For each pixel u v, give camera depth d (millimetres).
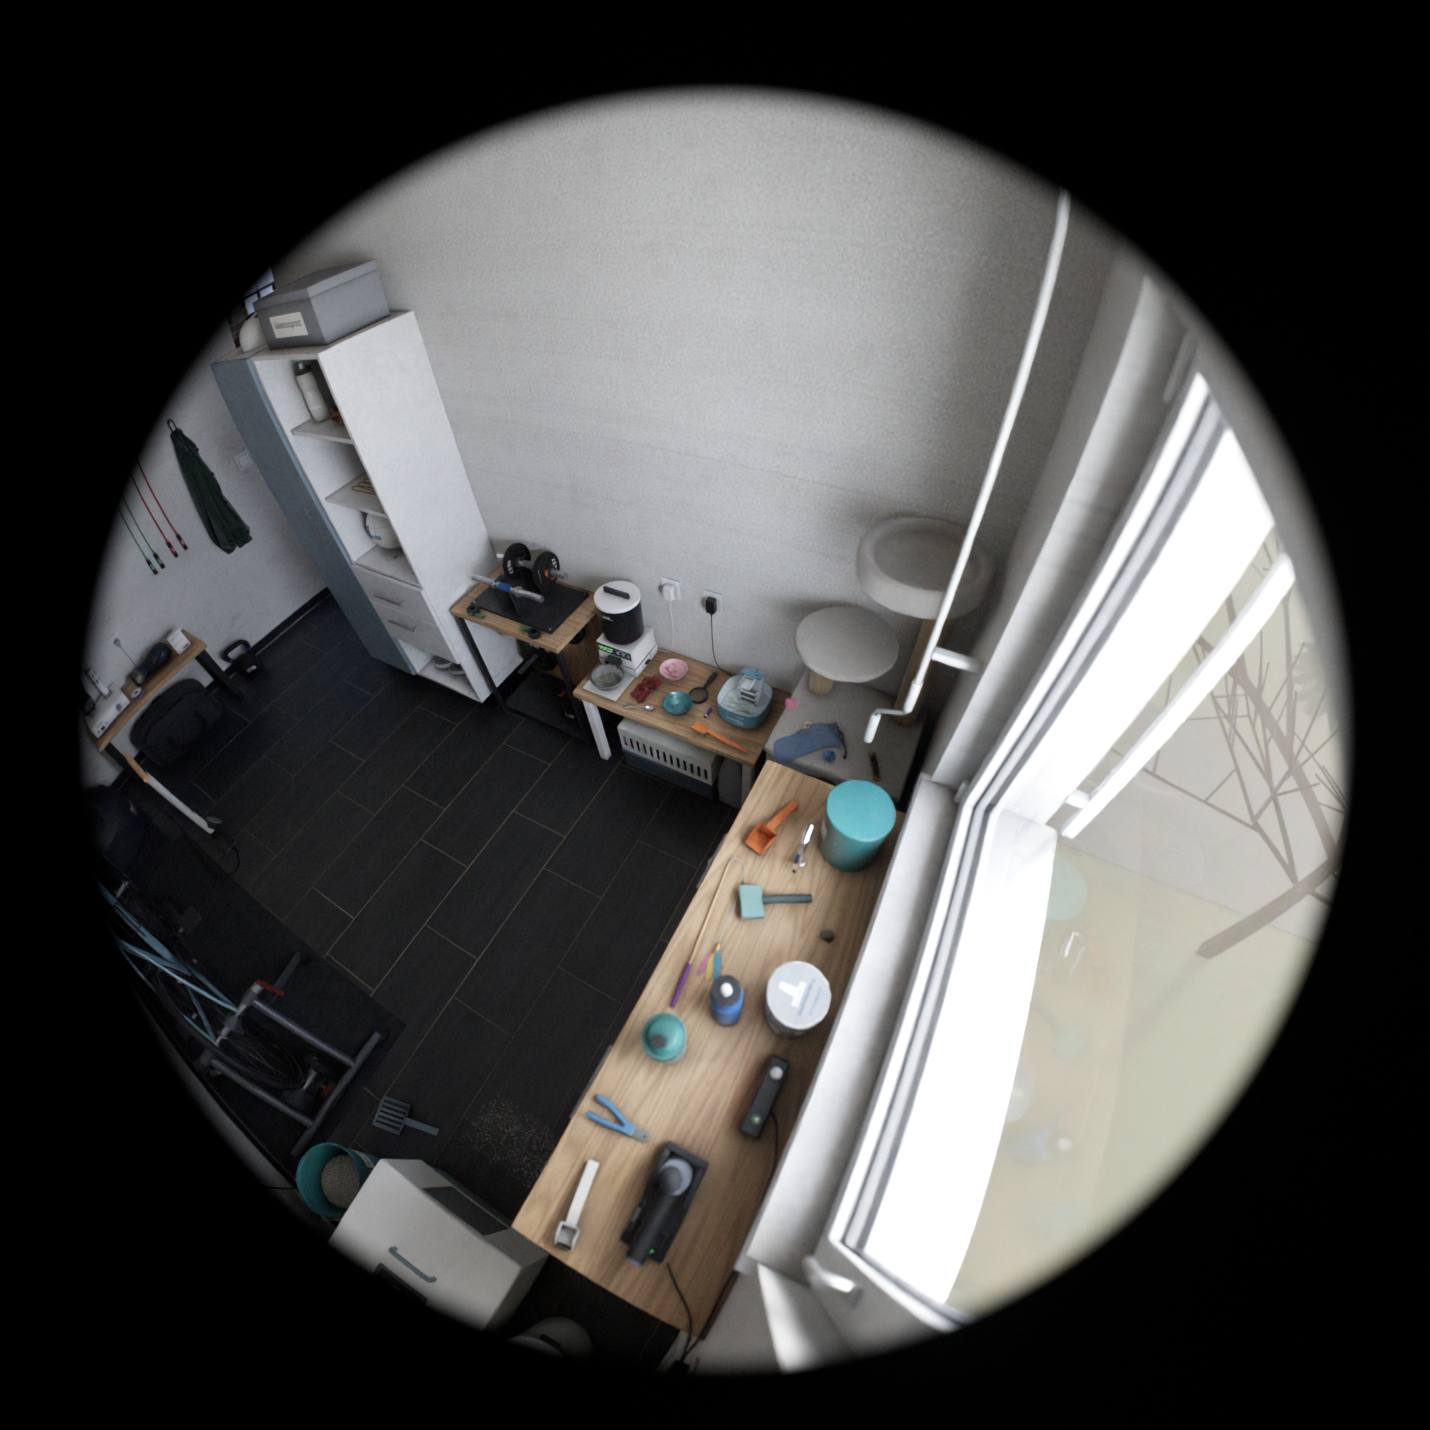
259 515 3044
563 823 2538
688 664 2446
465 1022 2013
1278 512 317
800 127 973
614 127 1101
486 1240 1295
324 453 2102
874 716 1457
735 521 1843
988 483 912
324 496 2174
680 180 1160
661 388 1608
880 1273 568
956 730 1273
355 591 2589
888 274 1140
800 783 1700
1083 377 984
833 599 1889
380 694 3066
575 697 2492
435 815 2576
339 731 2907
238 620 3148
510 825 2537
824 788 1687
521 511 2291
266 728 2935
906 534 1507
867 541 1423
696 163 1116
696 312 1396
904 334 1220
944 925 1117
